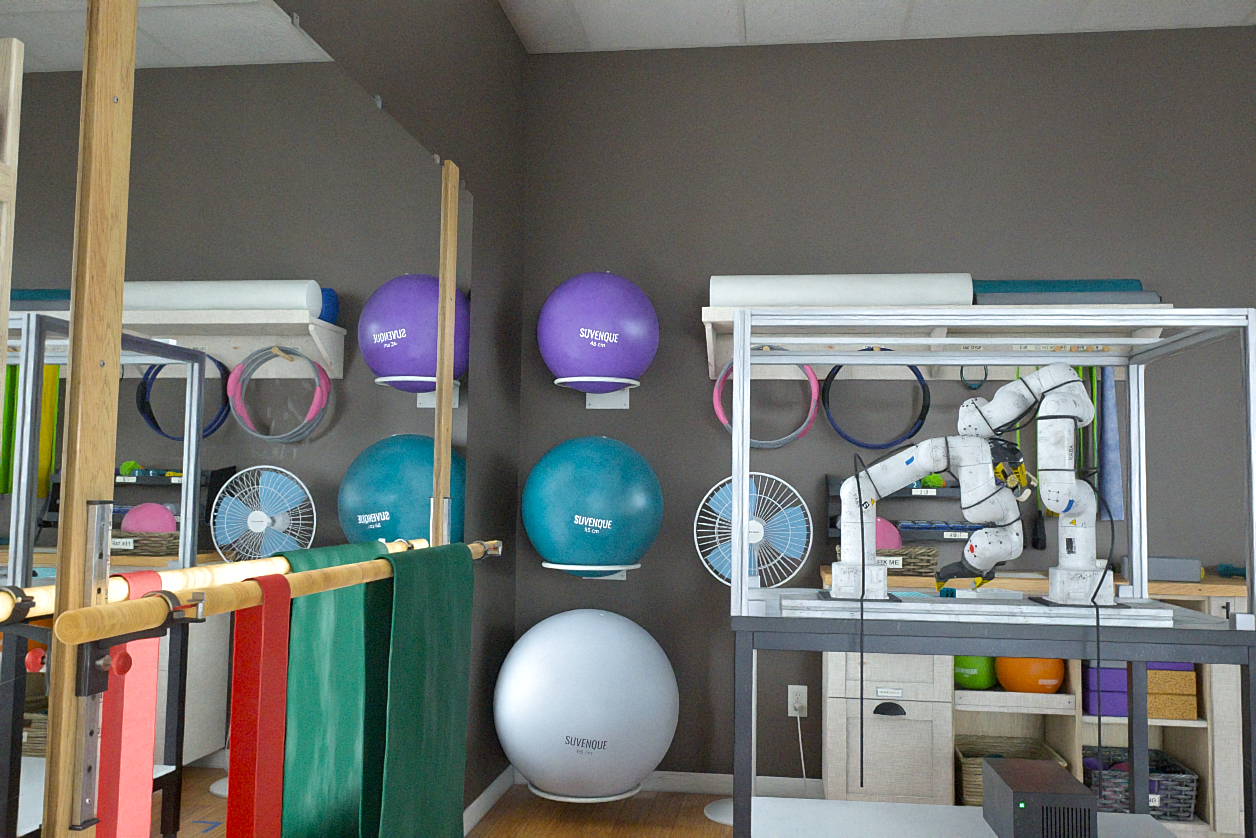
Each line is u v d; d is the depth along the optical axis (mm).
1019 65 4083
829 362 3256
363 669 2412
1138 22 3981
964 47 4115
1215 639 2388
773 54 4211
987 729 3903
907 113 4125
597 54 4305
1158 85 4010
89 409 1567
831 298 3783
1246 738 2395
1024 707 3502
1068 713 3483
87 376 1562
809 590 3189
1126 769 3700
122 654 1551
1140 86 4019
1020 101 4073
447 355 3248
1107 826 2944
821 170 4153
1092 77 4044
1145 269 3969
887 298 3758
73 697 1536
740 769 2478
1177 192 3974
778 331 4061
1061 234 4018
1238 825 3374
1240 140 3958
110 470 1617
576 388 3928
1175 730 3703
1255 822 2363
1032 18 3962
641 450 4167
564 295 3821
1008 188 4055
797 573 4055
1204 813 3449
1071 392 2516
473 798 3633
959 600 2537
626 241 4235
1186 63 4003
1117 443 3808
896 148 4121
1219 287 3930
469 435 3555
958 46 4118
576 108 4301
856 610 2487
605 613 3762
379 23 2736
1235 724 3396
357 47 2596
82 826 1528
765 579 3821
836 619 2472
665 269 4206
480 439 3686
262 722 1815
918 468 2628
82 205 1568
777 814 3000
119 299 1636
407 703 2491
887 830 2873
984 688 3758
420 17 3046
